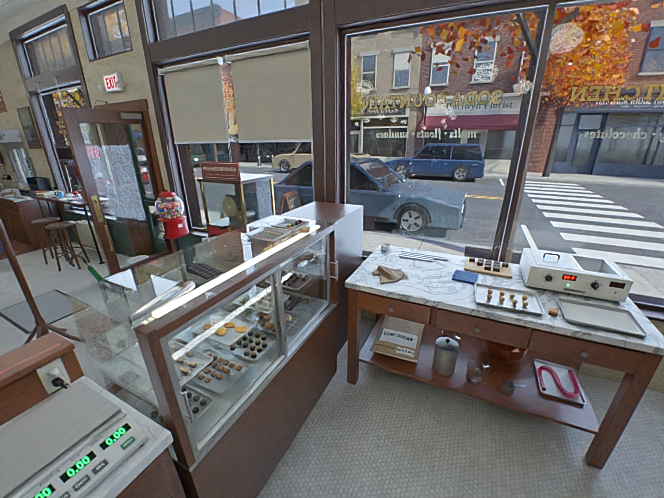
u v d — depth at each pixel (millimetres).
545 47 1766
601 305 1525
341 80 2382
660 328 1907
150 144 3516
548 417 1641
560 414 1655
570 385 1849
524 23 3160
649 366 1296
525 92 3558
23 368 880
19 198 4756
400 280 1880
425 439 1765
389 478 1558
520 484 1509
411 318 1767
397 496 1475
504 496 1458
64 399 851
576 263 1736
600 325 1357
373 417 1916
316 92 2407
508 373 1966
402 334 2232
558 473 1552
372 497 1472
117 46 3734
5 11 3766
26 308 3169
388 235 5549
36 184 4942
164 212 3043
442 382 1906
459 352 2173
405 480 1547
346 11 2107
